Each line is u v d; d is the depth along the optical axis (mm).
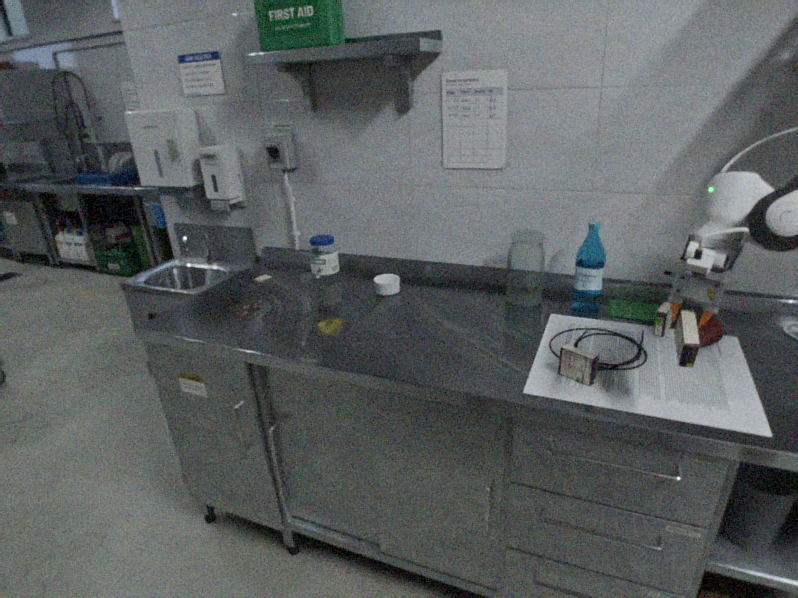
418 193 1775
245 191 2075
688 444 997
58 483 2196
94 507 2058
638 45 1342
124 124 4845
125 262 4835
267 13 1571
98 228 5176
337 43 1558
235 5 1760
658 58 1336
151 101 2082
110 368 3122
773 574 1087
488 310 1567
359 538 1652
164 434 2491
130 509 2042
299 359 1349
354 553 1805
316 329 1508
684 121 1371
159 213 3989
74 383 2977
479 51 1509
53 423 2613
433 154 1696
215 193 2008
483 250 1764
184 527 1947
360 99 1720
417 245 1859
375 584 1687
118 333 3579
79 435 2510
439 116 1637
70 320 3835
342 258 1974
